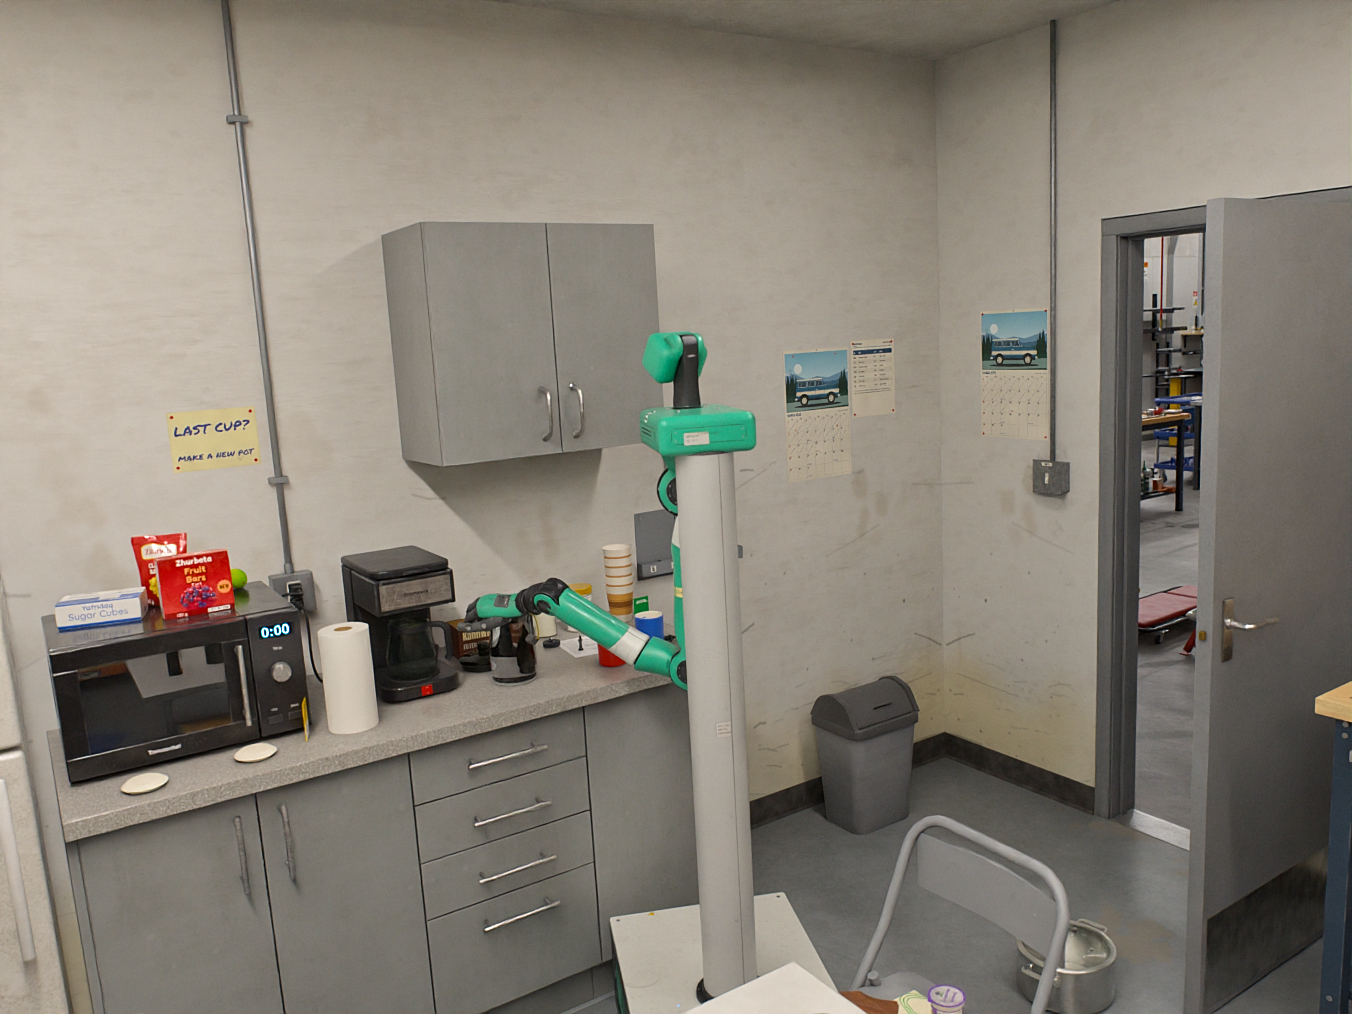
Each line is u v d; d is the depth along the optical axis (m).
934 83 3.871
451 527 3.023
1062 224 3.506
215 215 2.596
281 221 2.682
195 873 2.156
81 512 2.504
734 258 3.464
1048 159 3.516
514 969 2.596
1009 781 4.015
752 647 3.681
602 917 2.724
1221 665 2.462
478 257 2.621
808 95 3.559
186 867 2.145
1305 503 2.599
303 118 2.684
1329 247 2.533
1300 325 2.496
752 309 3.526
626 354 2.883
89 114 2.425
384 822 2.370
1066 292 3.529
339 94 2.726
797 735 3.841
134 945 2.106
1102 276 3.408
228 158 2.598
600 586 3.317
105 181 2.458
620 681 2.630
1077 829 3.618
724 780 2.204
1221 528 2.398
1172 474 11.197
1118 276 3.375
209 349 2.621
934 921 3.112
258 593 2.515
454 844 2.471
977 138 3.748
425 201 2.881
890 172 3.798
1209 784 2.490
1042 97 3.503
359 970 2.374
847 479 3.842
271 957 2.261
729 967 2.273
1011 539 3.864
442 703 2.536
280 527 2.762
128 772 2.209
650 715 2.739
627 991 2.369
